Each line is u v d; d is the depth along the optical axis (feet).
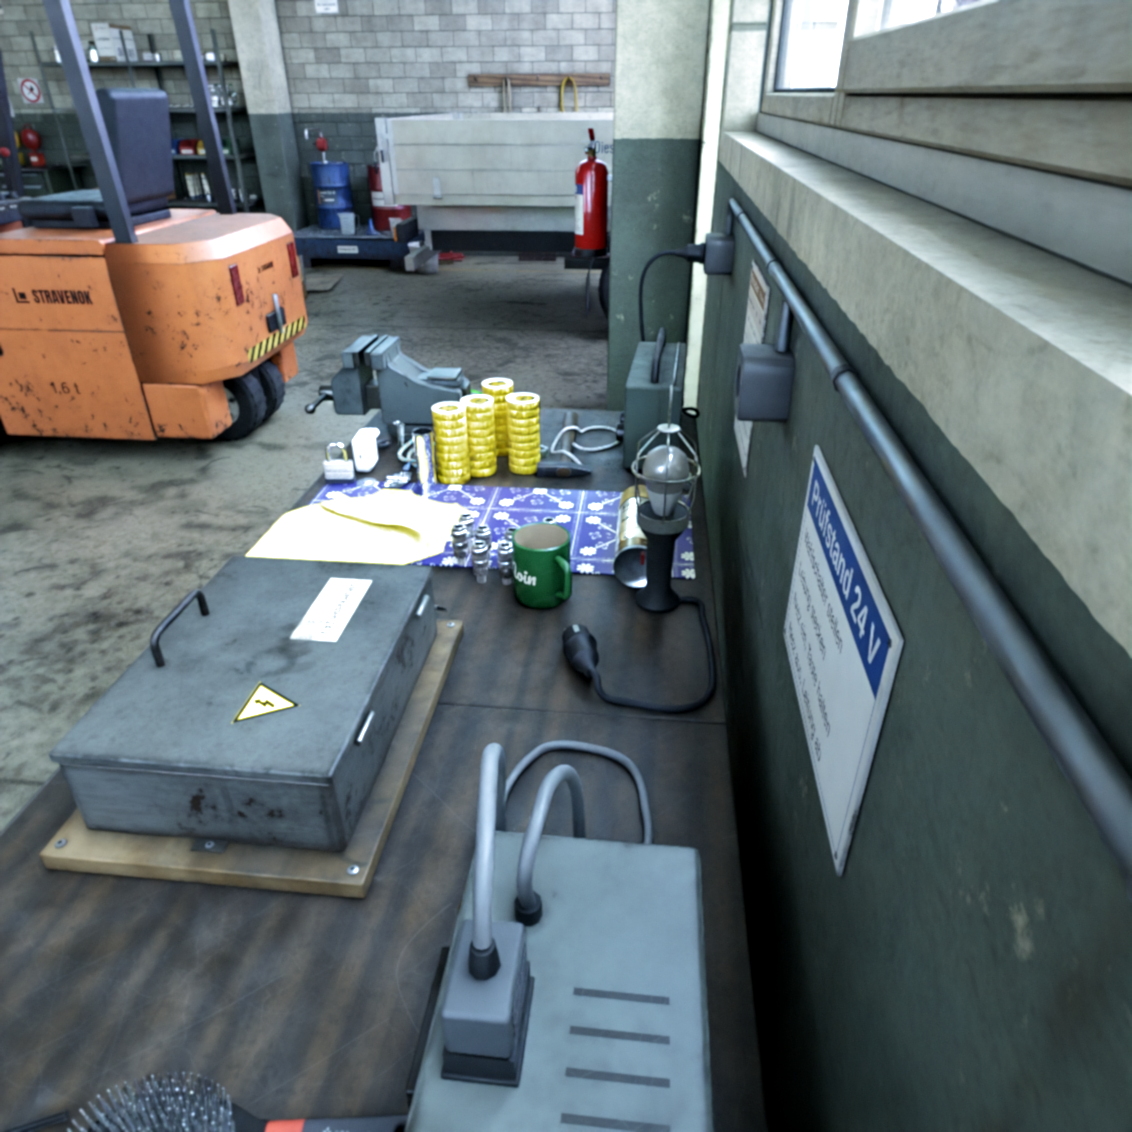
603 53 24.292
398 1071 1.871
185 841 2.369
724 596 4.719
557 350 17.454
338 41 24.886
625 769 2.703
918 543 1.477
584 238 11.502
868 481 1.826
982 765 1.162
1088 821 0.889
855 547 1.854
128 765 2.226
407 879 2.328
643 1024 1.315
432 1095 1.223
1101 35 1.275
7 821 6.182
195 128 26.611
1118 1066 0.814
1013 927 1.046
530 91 25.014
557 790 2.623
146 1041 1.932
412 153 16.335
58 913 2.236
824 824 2.067
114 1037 1.941
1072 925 0.909
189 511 10.773
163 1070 1.875
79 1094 1.830
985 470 1.204
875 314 1.840
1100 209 1.400
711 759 2.742
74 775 2.283
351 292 22.647
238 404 12.567
